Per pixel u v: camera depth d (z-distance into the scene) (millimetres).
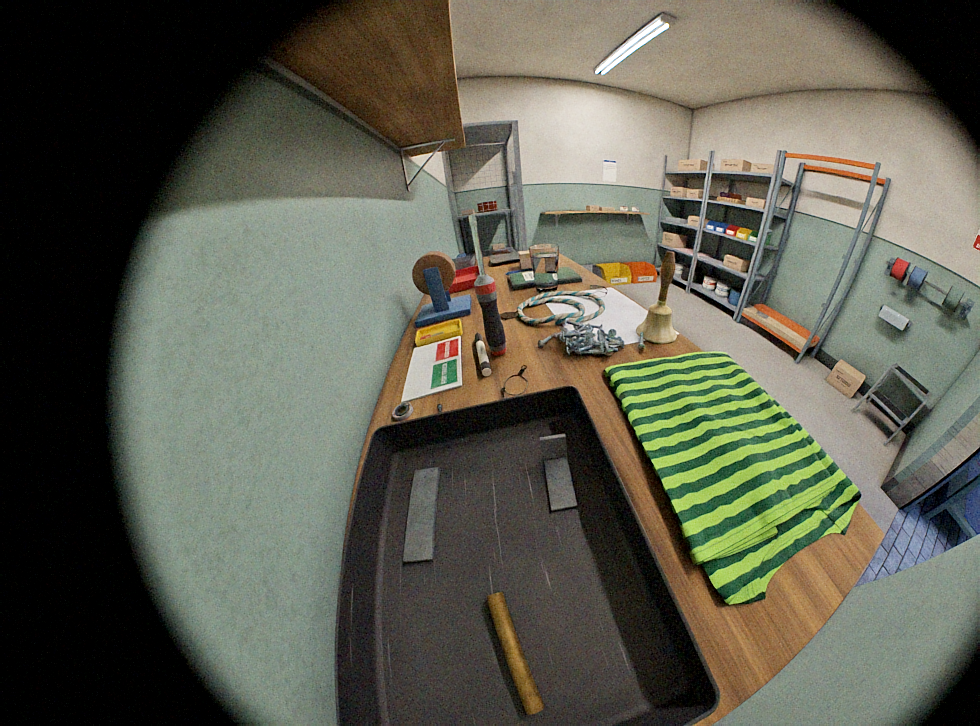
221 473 77
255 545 86
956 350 771
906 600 222
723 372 361
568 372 378
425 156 850
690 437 273
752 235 2092
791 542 180
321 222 209
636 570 178
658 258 3700
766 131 1542
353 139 246
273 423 136
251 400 115
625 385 336
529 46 1023
